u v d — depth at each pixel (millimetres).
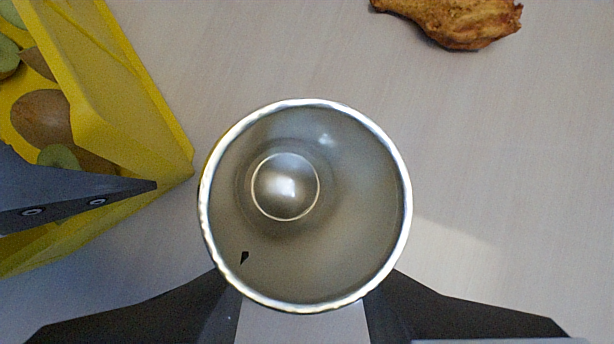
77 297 220
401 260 219
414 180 228
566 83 238
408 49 247
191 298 79
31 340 62
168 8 259
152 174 172
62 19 163
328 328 212
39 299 221
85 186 119
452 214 223
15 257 172
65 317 218
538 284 214
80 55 156
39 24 126
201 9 258
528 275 215
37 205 107
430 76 242
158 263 223
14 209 103
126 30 257
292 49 250
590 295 211
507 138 232
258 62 248
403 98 240
